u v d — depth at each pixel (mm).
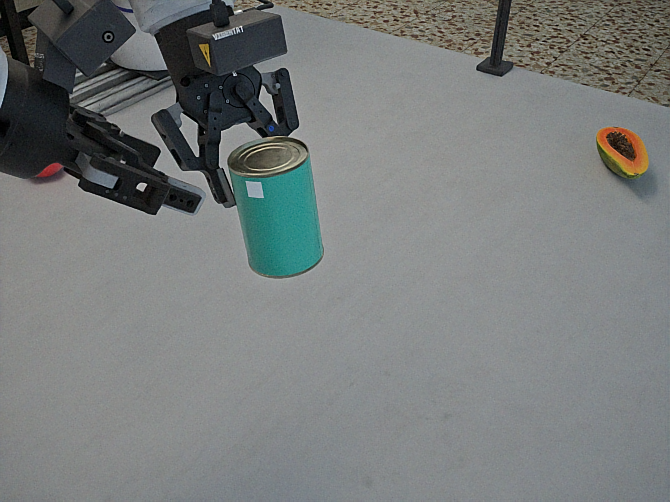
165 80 1418
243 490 698
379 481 708
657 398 798
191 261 983
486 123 1319
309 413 775
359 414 775
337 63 1529
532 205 1104
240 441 745
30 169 477
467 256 1000
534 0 4532
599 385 812
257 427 759
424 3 4452
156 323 884
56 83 478
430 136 1276
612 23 4223
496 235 1040
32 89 459
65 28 448
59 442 740
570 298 931
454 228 1053
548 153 1233
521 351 854
